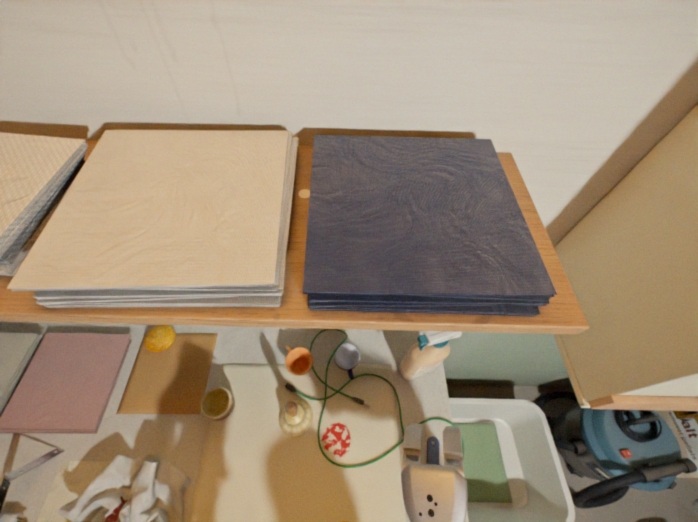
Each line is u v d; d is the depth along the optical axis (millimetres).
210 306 305
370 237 306
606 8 311
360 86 378
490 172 364
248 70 364
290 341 874
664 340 419
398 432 757
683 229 399
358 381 819
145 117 415
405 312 307
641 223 454
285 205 340
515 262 295
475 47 341
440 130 425
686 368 392
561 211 553
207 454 721
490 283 281
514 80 369
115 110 407
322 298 290
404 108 400
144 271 279
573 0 306
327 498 683
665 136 425
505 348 1168
